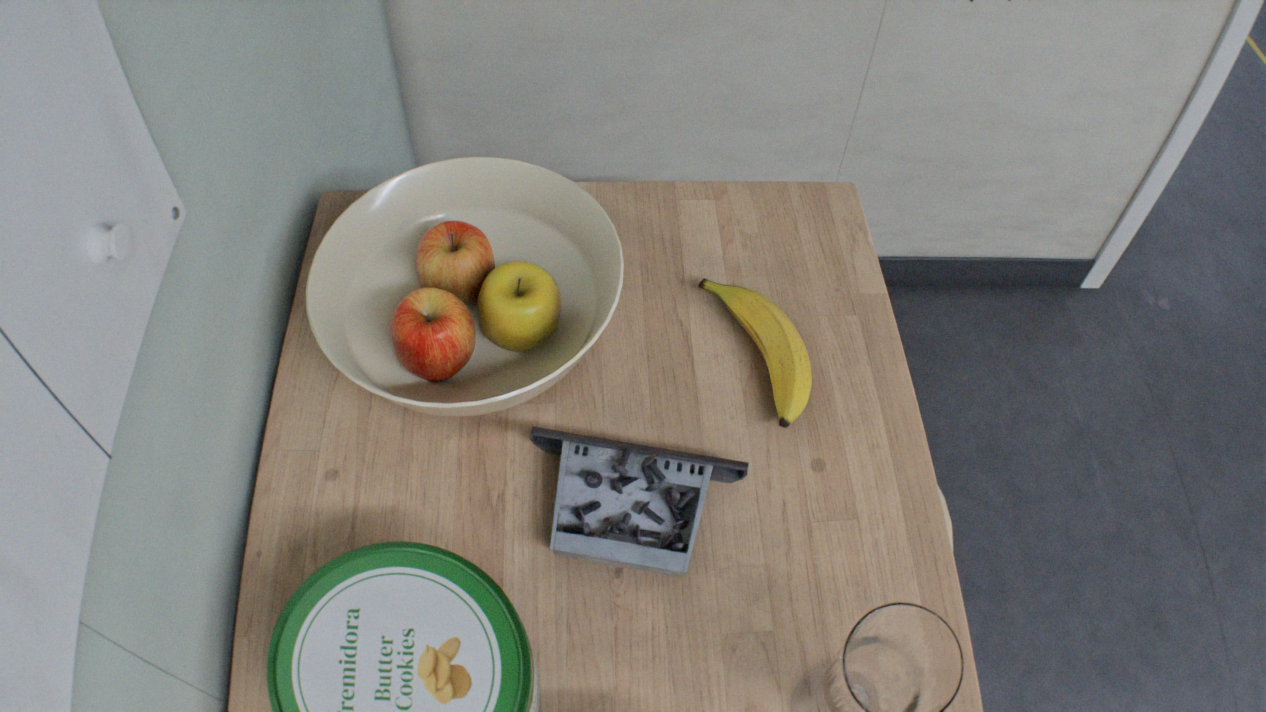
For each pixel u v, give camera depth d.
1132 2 1.160
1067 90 1.334
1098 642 1.322
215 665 0.558
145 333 0.496
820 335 0.774
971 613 1.363
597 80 1.304
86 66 0.376
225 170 0.628
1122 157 1.473
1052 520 1.470
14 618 0.294
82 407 0.390
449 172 0.775
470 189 0.788
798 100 1.356
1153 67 1.275
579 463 0.648
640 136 1.410
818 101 1.359
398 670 0.507
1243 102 2.406
